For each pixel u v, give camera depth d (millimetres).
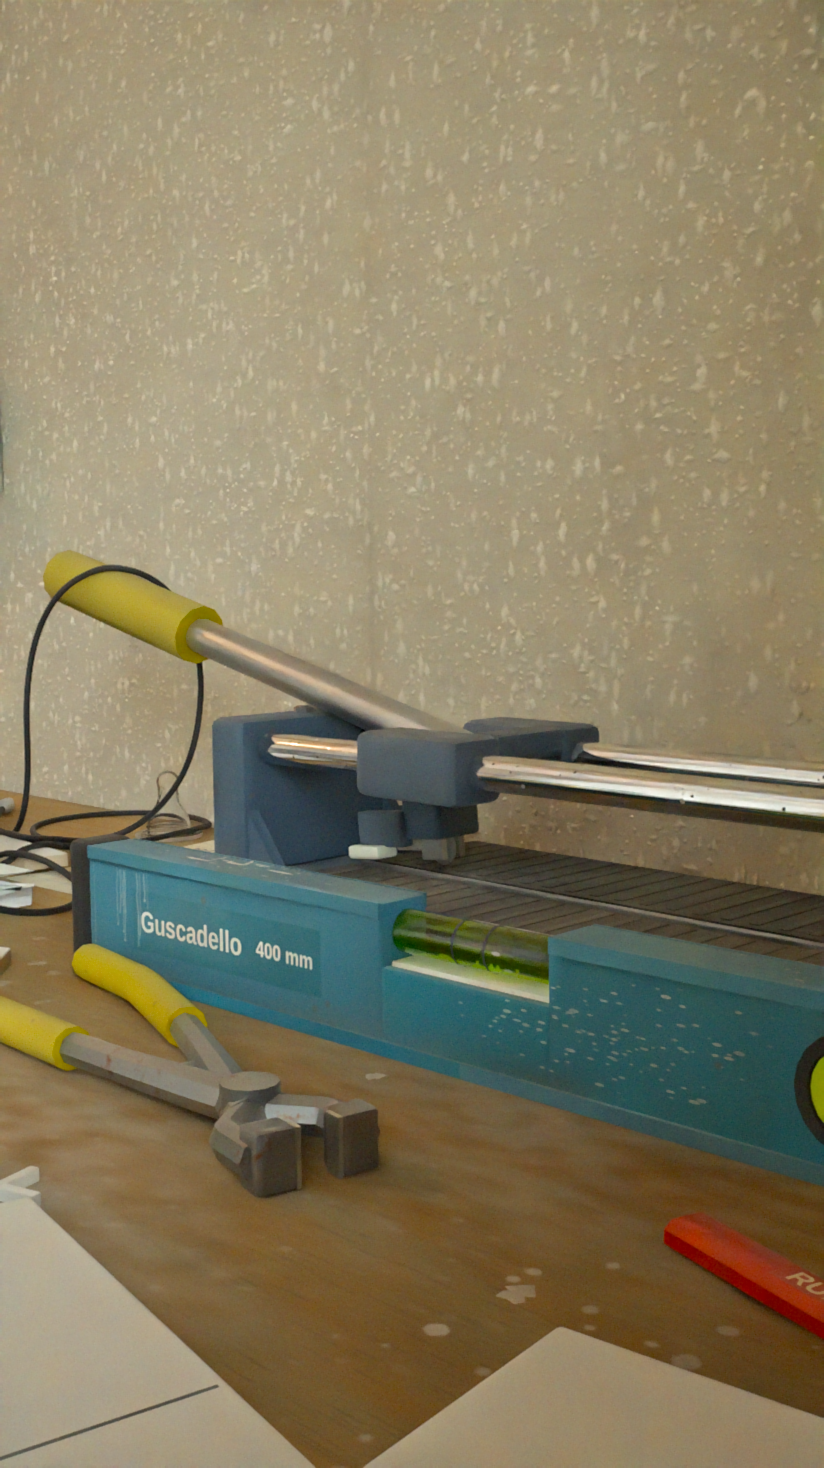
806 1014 369
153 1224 350
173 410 922
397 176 775
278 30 830
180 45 891
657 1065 401
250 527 879
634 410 682
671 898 585
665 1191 367
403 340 781
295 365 841
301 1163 386
